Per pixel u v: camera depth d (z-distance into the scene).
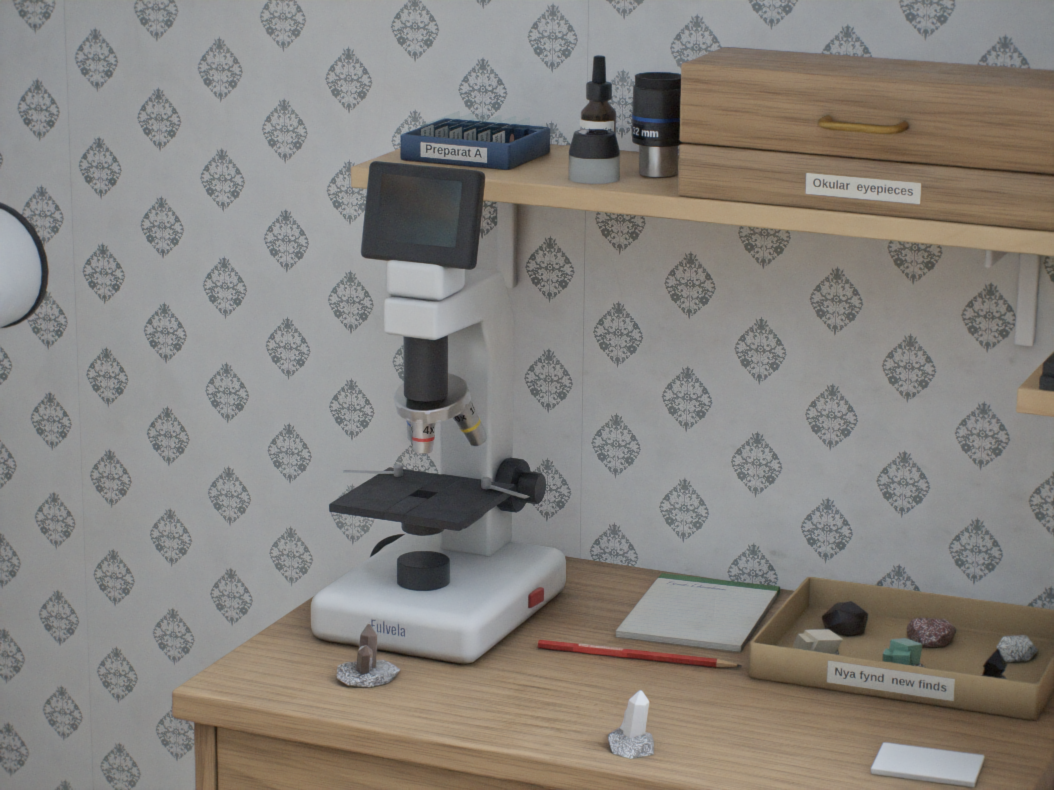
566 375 2.395
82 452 2.624
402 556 2.238
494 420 2.274
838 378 2.294
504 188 2.186
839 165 2.072
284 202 2.466
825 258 2.272
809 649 2.170
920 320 2.252
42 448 2.641
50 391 2.621
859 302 2.269
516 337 2.406
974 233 2.039
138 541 2.623
